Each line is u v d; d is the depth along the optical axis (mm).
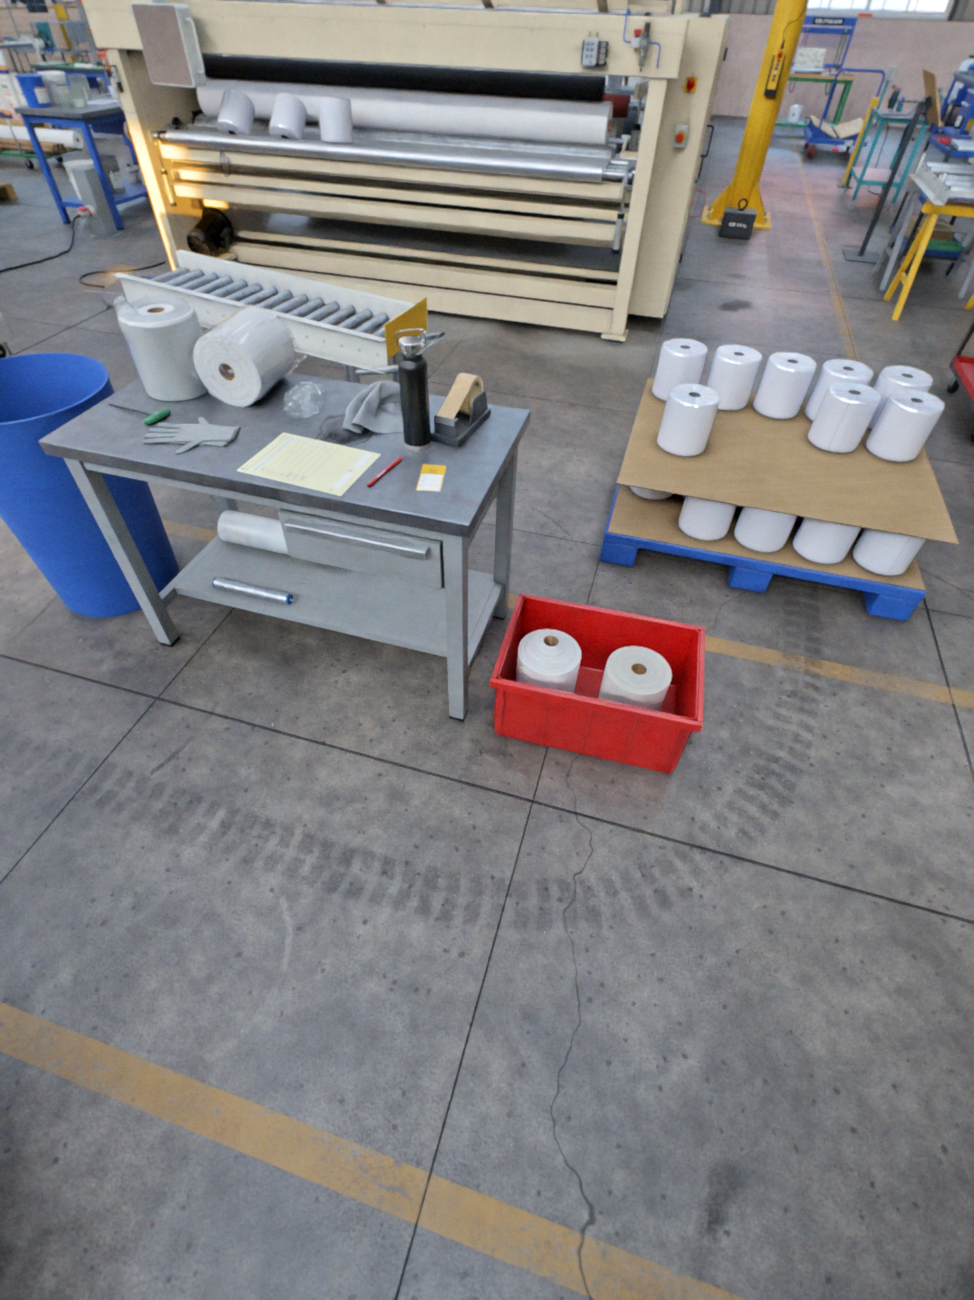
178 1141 1287
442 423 1645
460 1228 1205
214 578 2169
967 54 10916
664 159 3724
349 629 2070
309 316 2400
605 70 3289
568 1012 1464
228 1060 1385
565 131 3806
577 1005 1474
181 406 1798
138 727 1994
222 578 2175
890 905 1652
